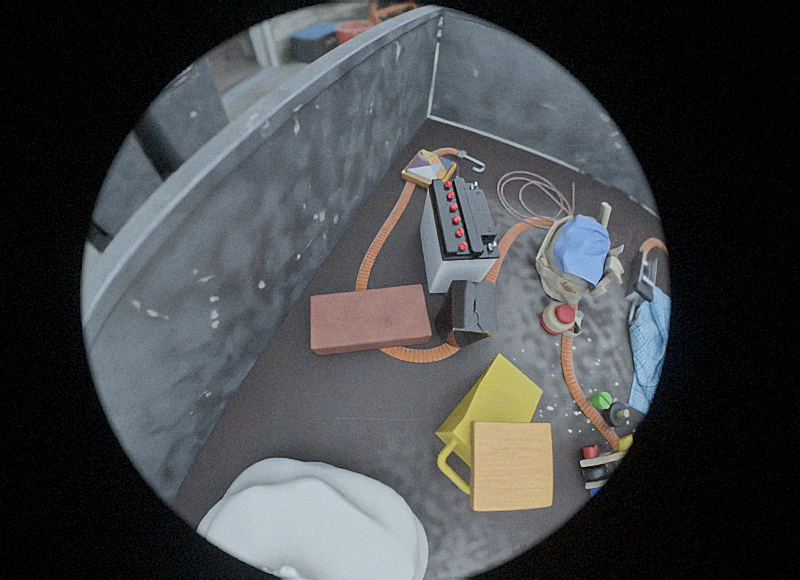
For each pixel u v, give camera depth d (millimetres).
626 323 513
